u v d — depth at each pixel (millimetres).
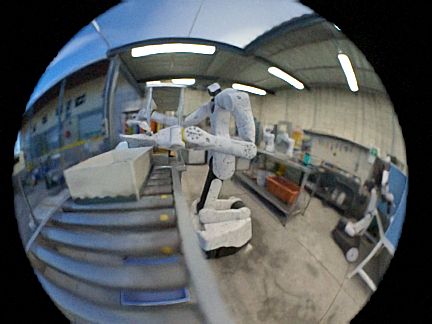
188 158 3644
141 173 328
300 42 493
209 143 493
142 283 102
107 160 444
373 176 419
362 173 1076
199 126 3838
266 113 4029
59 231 92
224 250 915
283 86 2612
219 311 81
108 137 1145
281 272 773
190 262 151
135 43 633
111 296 384
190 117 838
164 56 1322
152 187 372
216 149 521
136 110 2563
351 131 1200
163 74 2121
